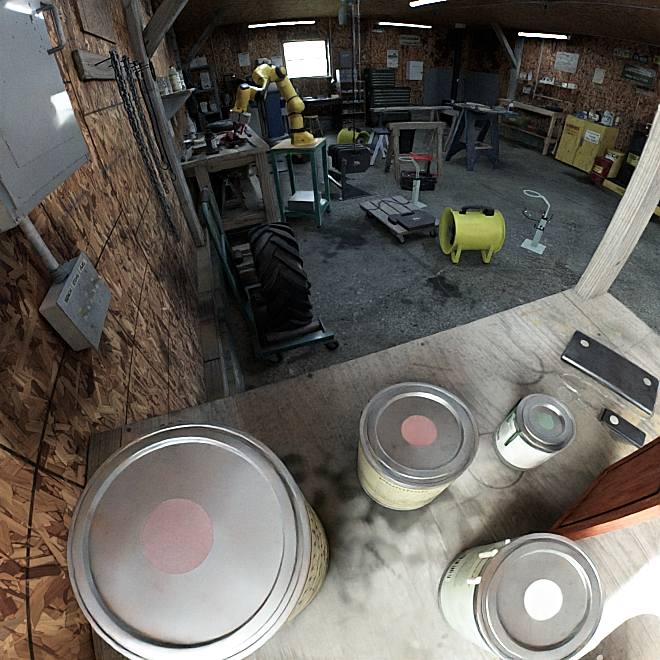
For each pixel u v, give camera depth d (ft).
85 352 1.553
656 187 1.199
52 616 0.614
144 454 0.663
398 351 1.630
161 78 4.912
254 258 4.536
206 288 5.797
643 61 8.841
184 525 0.549
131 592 0.443
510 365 1.518
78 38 1.730
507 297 6.672
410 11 13.243
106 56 2.308
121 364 1.966
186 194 6.004
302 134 7.614
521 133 18.372
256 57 16.198
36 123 0.823
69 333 1.347
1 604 0.468
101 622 0.381
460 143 13.216
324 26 15.757
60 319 1.277
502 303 6.536
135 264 2.747
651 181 1.150
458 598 0.672
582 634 0.442
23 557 0.651
